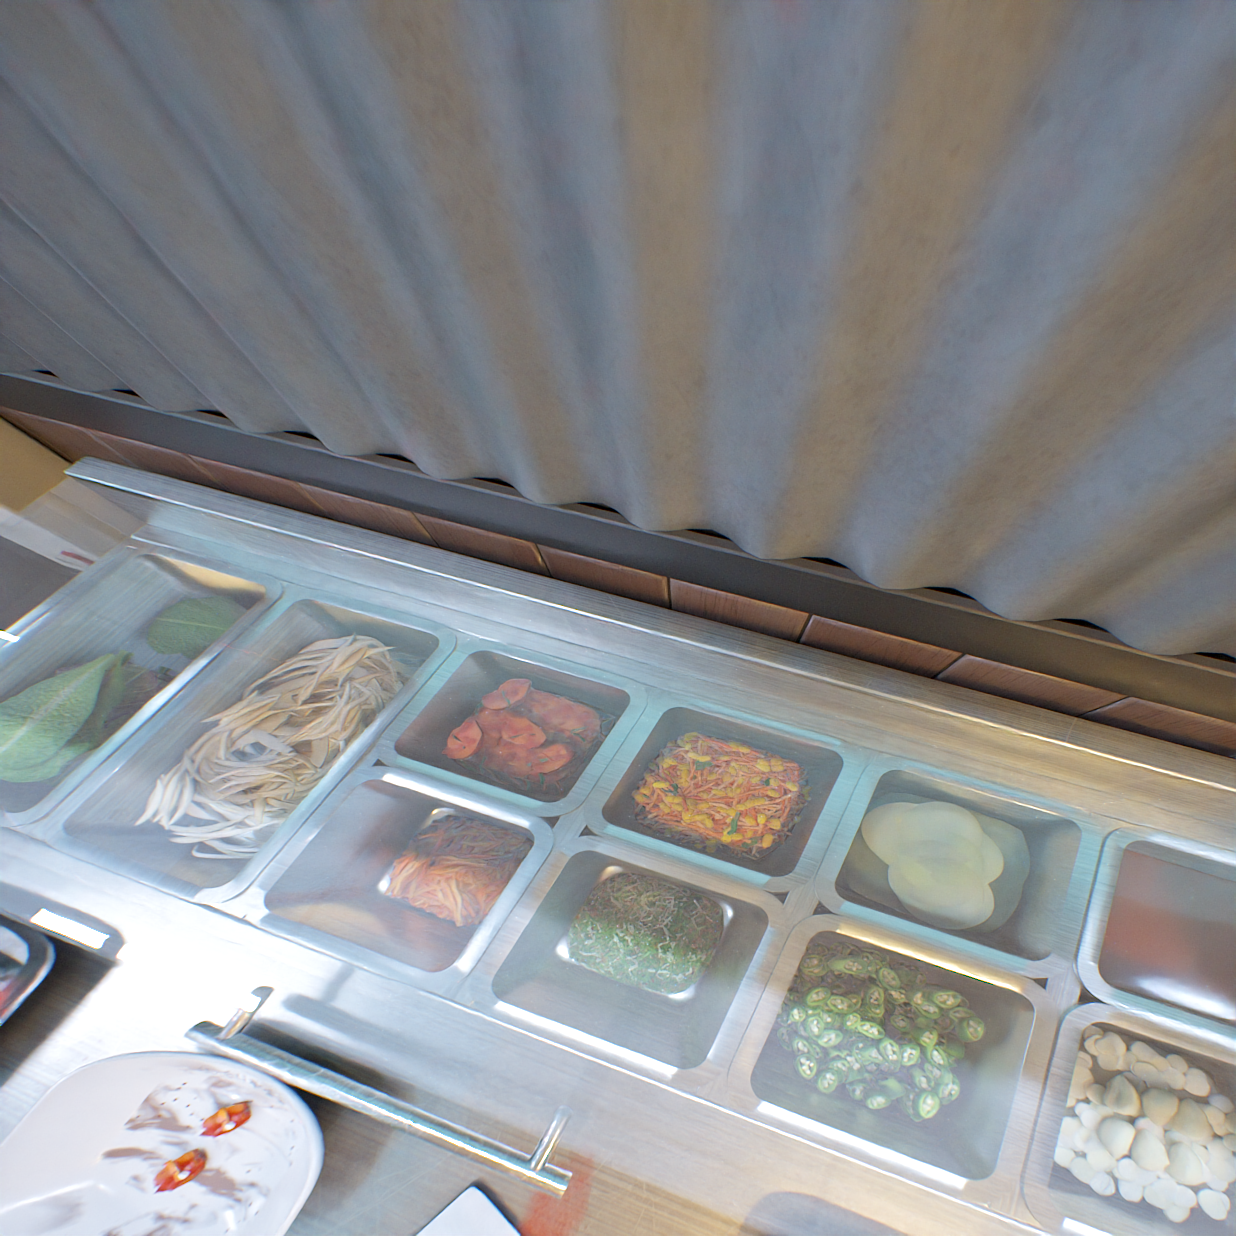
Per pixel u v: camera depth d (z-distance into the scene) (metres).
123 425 0.356
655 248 0.152
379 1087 0.276
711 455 0.231
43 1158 0.239
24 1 0.145
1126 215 0.114
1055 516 0.202
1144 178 0.108
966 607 0.260
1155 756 0.285
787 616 0.321
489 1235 0.246
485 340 0.199
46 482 0.444
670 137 0.130
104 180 0.183
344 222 0.180
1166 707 0.288
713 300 0.167
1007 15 0.099
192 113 0.154
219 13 0.136
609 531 0.293
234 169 0.165
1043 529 0.210
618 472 0.250
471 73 0.133
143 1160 0.258
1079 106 0.107
